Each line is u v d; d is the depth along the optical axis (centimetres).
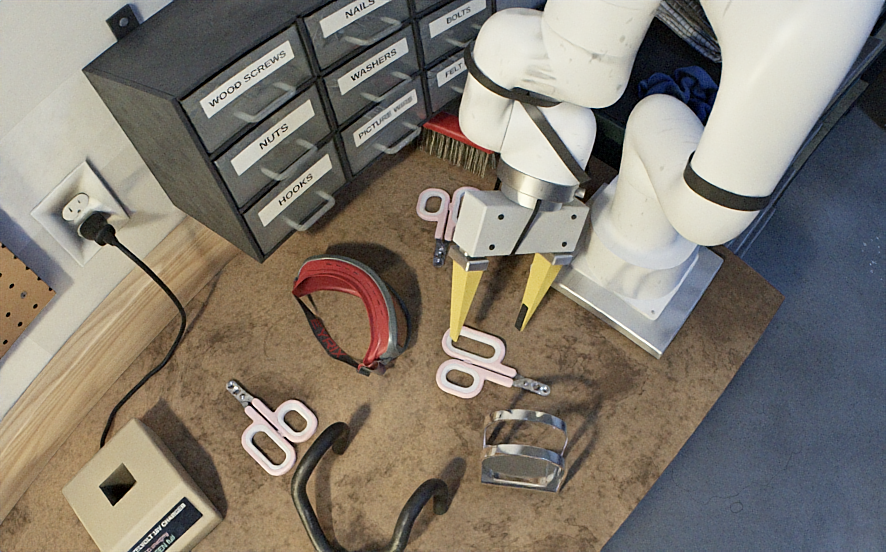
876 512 145.5
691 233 47.3
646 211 58.0
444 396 75.3
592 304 72.6
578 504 71.0
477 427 74.1
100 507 72.5
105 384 81.1
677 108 45.1
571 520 70.8
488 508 72.4
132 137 57.0
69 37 42.1
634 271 66.0
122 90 45.4
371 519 74.2
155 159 59.3
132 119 51.5
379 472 75.0
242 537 76.2
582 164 51.2
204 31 43.7
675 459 157.8
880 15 78.2
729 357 70.7
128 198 66.0
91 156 56.8
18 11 37.4
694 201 43.0
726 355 70.8
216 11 44.3
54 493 81.4
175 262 75.1
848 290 155.9
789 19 25.6
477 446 73.7
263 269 81.9
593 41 35.4
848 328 154.3
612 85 40.0
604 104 42.9
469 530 72.4
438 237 78.0
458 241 59.4
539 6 84.9
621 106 75.2
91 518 72.5
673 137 45.0
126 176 63.1
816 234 160.3
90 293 72.8
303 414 76.7
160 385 81.3
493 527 72.0
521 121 48.2
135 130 54.2
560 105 46.6
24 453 77.1
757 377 157.3
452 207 78.5
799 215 162.2
